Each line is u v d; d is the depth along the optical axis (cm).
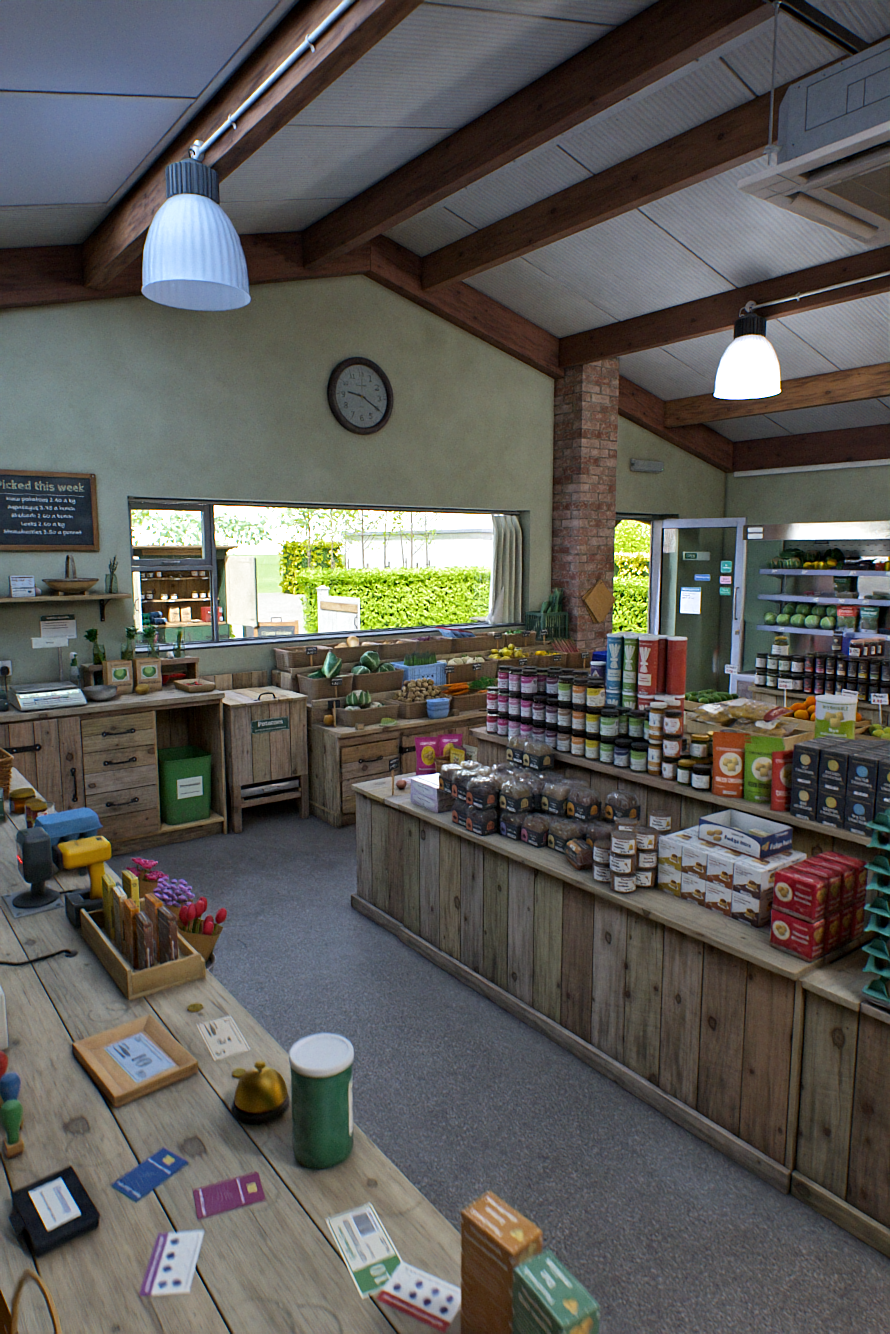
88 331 502.1
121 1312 93.3
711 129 422.6
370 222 498.3
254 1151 118.2
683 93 409.2
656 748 313.0
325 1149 114.0
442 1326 91.5
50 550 502.5
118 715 477.3
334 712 538.5
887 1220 212.0
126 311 513.7
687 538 861.0
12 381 481.0
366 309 612.0
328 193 490.3
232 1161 116.3
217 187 335.7
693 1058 255.8
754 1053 238.1
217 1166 115.4
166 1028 148.7
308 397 592.1
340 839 515.9
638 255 559.4
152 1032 145.8
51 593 505.4
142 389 524.2
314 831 530.6
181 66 294.4
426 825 361.0
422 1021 316.5
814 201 303.4
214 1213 107.1
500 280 631.7
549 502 740.8
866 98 263.2
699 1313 195.3
